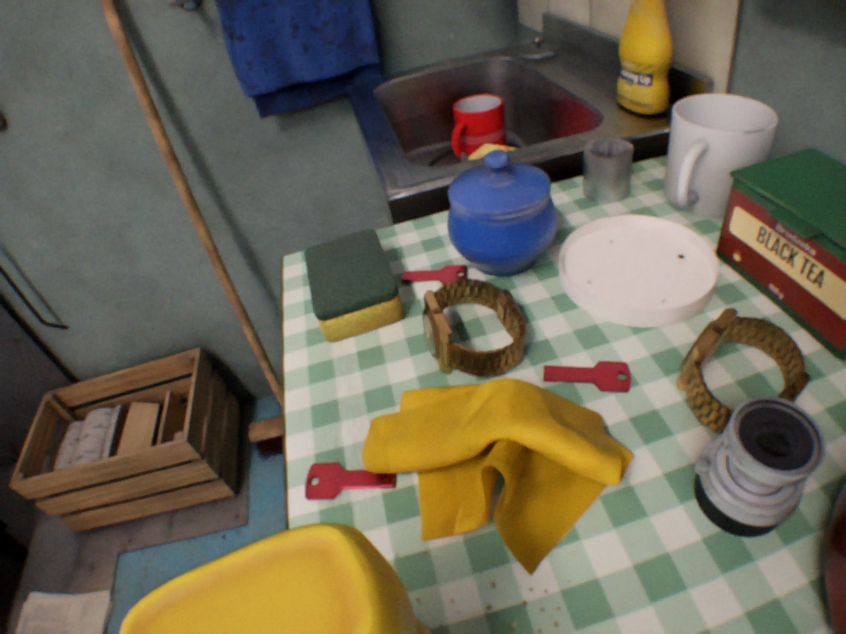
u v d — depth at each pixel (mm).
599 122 565
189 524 1219
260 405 1488
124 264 1120
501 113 738
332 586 105
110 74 853
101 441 1232
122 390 1313
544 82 687
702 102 407
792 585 194
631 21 491
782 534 212
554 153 502
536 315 355
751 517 203
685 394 283
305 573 108
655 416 276
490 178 360
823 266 265
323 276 385
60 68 821
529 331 345
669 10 502
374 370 346
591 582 219
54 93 846
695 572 211
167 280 1174
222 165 1023
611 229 404
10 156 896
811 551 203
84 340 1233
